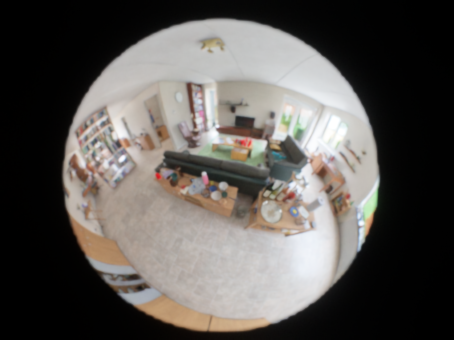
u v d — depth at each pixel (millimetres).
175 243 1123
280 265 796
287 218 775
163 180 1307
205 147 3240
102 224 911
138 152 3505
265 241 1132
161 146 3503
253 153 2920
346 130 787
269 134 3705
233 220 1435
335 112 1014
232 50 520
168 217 1441
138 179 2143
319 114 1903
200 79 2124
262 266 850
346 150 933
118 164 1946
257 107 3038
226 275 805
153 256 890
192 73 1453
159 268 765
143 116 2390
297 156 1585
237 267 887
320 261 533
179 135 3104
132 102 1903
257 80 2009
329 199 1437
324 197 1519
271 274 723
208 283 707
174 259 931
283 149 2341
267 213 844
